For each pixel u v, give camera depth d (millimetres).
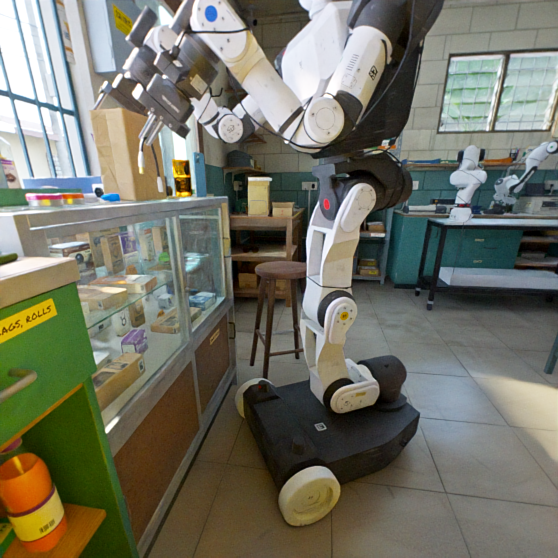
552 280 2551
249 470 1192
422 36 604
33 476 462
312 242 1012
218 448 1296
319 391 1162
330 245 905
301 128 613
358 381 1221
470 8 2829
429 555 906
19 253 449
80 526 553
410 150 3333
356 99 598
